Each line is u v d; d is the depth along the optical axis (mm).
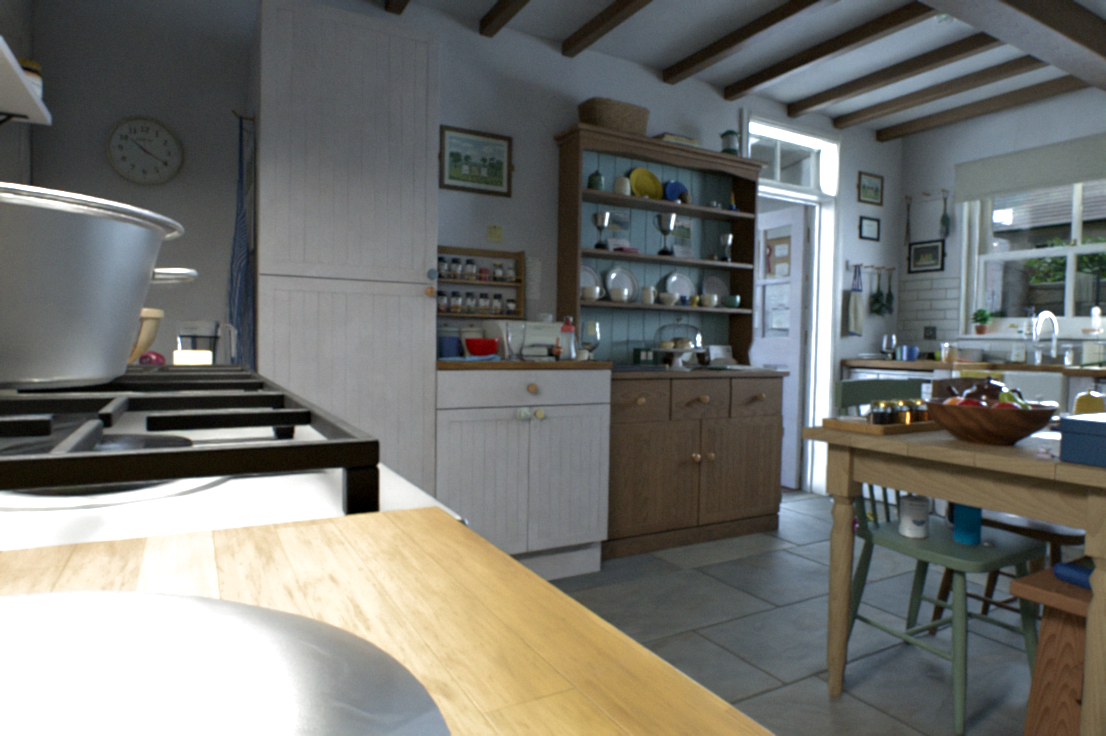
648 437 3079
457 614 184
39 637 111
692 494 3225
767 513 3486
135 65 2395
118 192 2389
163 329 2482
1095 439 1277
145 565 217
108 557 223
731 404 3325
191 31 2478
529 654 161
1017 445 1557
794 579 2784
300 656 118
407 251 2341
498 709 136
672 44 3252
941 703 1804
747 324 3720
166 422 396
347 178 2230
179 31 2458
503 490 2555
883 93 3806
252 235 2210
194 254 2522
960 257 4266
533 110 3199
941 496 1580
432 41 2349
